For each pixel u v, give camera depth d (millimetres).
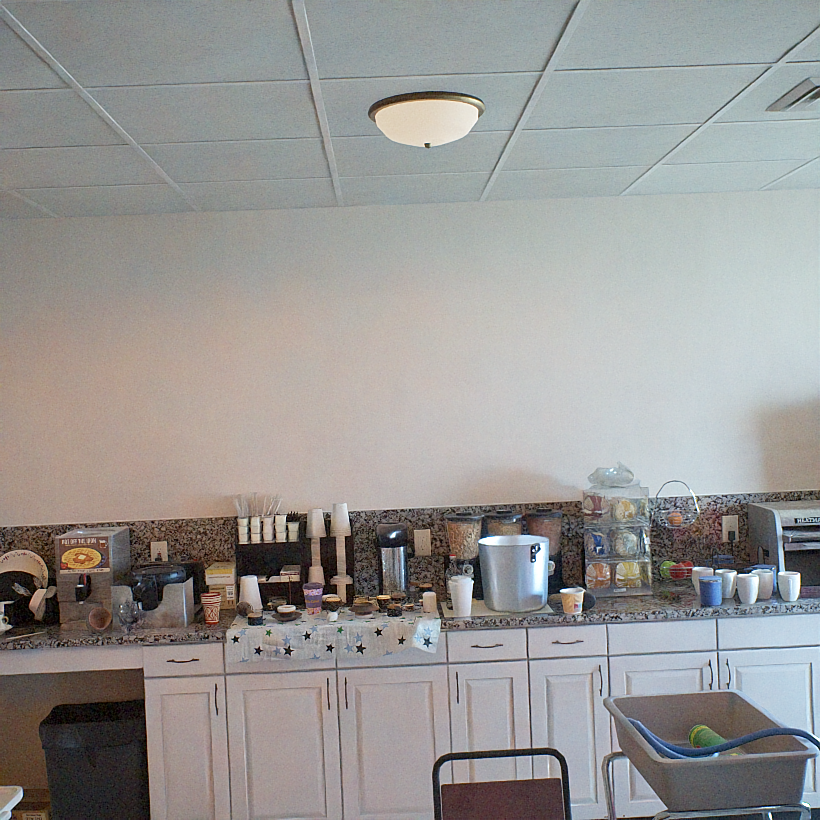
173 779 3955
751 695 4003
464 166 3863
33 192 3998
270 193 4213
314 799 3969
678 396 4611
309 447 4575
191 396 4560
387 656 3967
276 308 4562
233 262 4555
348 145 3463
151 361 4553
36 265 4535
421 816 3979
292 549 4552
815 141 3697
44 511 4552
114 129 3125
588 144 3596
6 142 3237
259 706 3959
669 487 4616
